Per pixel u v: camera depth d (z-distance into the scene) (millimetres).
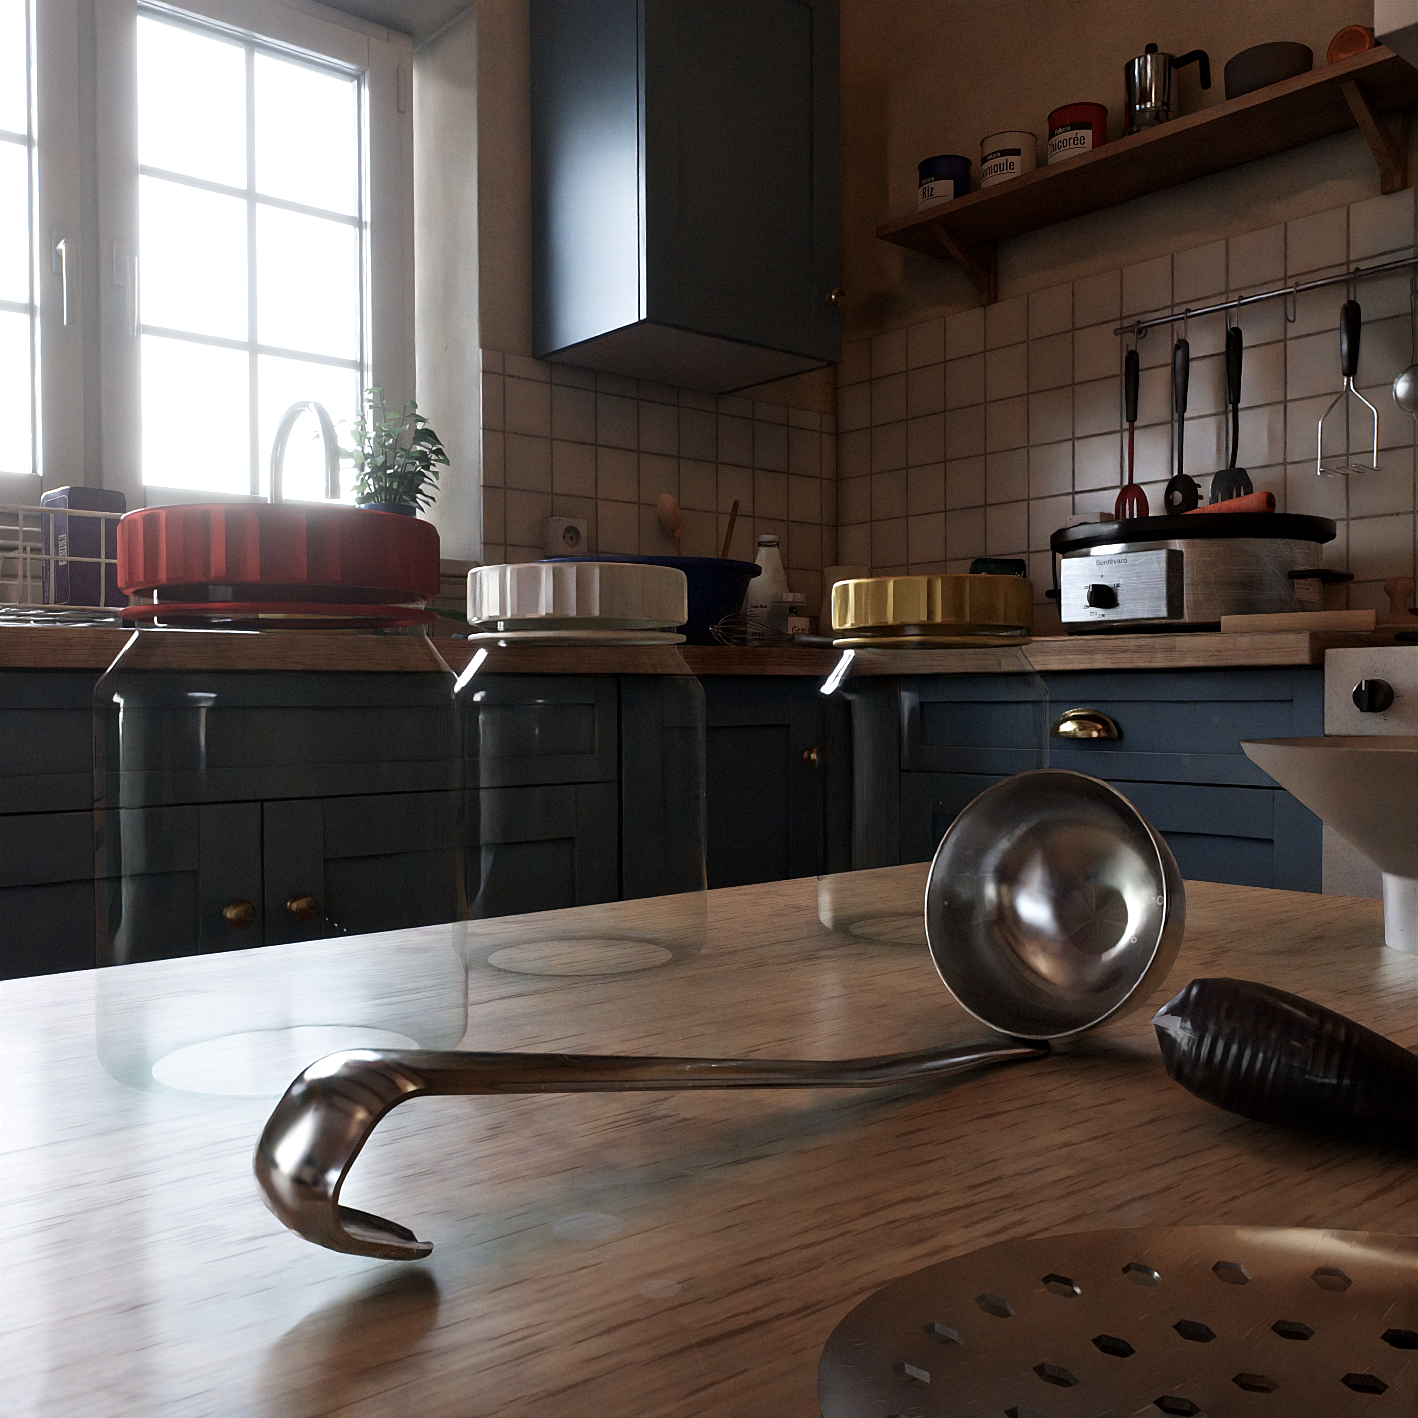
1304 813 1584
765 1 2355
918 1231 188
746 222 2330
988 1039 280
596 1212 195
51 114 2030
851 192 2900
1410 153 2035
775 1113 242
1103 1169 212
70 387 2051
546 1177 210
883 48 2825
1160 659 1678
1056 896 310
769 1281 172
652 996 337
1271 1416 135
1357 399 2092
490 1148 224
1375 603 2076
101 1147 225
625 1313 163
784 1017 314
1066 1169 212
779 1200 200
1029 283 2558
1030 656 1824
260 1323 161
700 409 2679
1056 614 2514
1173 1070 236
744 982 354
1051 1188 204
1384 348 2060
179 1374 149
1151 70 2239
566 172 2338
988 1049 269
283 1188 164
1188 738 1703
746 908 479
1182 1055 235
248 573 250
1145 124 2241
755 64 2340
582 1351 154
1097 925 302
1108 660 1734
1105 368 2427
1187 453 2309
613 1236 187
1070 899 308
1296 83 1961
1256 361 2214
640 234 2186
